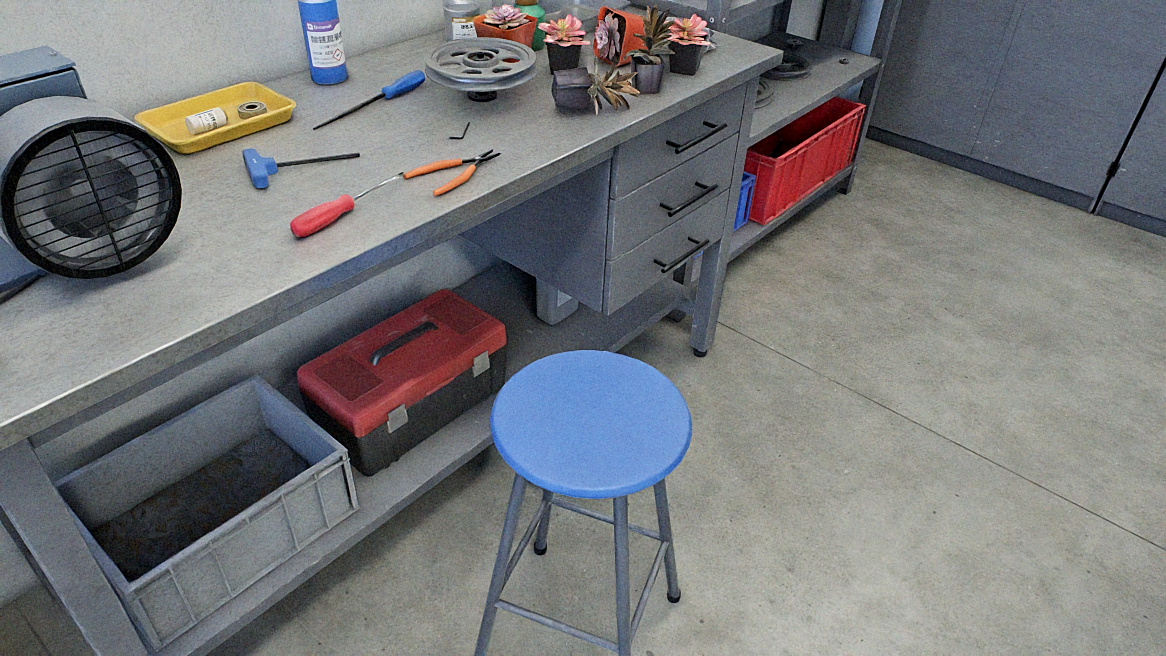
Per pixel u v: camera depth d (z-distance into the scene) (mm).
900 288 2525
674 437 1161
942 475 1917
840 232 2780
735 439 1989
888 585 1673
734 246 2464
